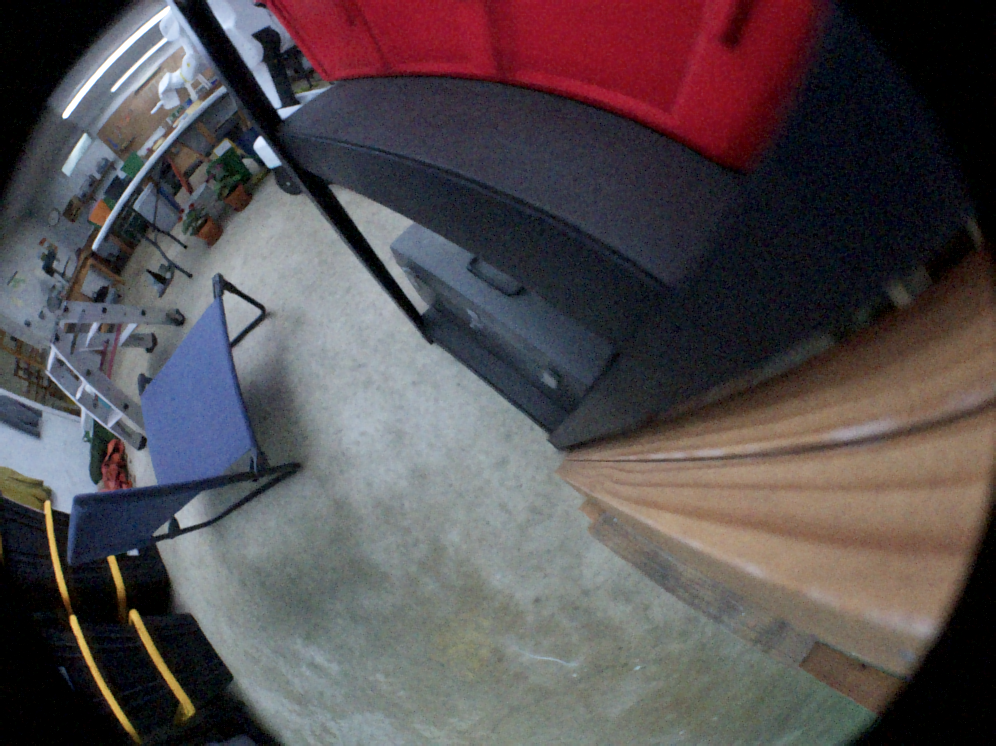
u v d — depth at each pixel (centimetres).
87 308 42.7
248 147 119.8
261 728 40.8
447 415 73.7
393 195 16.9
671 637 48.9
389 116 14.4
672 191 9.8
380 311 84.9
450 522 66.4
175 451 59.5
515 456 68.9
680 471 12.8
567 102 12.6
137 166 46.8
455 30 10.6
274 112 18.9
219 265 112.2
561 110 12.3
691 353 8.7
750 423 8.9
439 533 65.9
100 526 17.8
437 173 11.8
